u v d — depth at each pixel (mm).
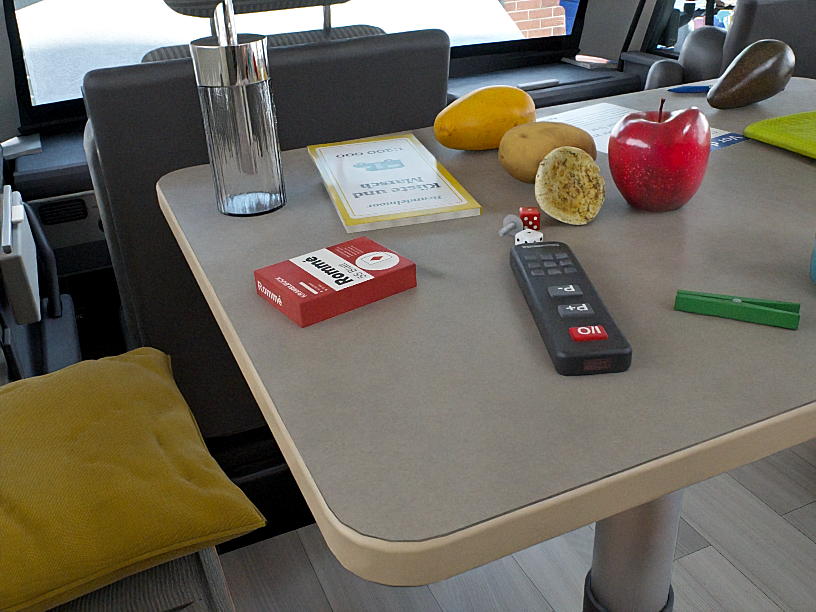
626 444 393
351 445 402
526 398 431
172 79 914
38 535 717
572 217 637
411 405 430
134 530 740
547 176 634
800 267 556
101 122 911
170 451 821
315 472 385
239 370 1219
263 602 1259
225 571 1320
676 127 611
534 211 632
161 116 933
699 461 395
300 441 407
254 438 1415
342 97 1016
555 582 1267
